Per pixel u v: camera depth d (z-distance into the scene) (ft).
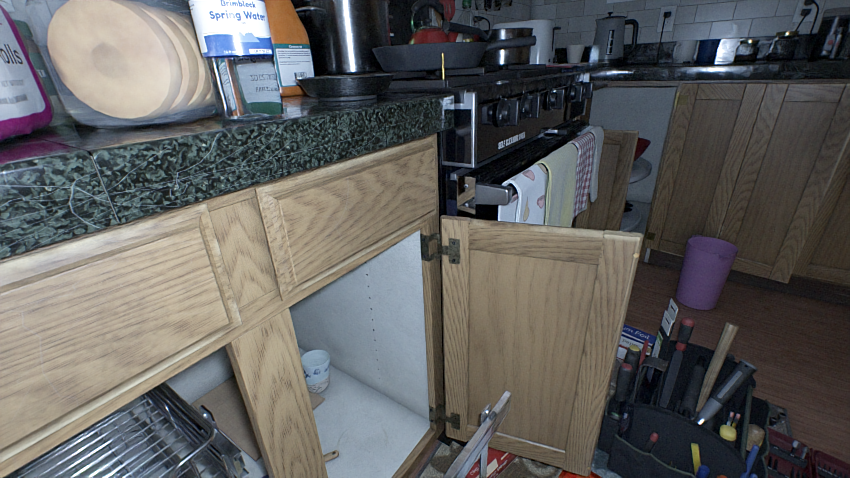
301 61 2.299
